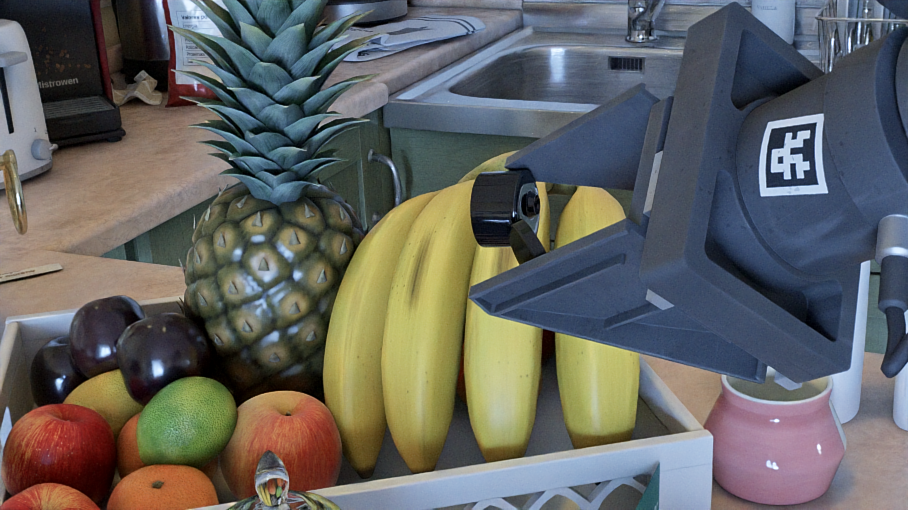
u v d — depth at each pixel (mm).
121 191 1369
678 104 389
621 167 446
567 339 691
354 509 631
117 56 1969
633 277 401
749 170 368
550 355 890
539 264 407
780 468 710
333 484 731
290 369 772
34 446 707
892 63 342
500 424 670
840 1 1799
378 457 786
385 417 734
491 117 1779
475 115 1788
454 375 700
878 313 1678
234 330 764
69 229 1255
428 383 685
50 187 1396
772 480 715
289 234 751
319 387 788
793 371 384
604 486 663
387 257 752
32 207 1329
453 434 809
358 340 729
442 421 694
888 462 766
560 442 793
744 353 412
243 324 753
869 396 848
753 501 730
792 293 394
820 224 356
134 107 1741
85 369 800
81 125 1537
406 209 779
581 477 655
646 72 2168
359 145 1799
